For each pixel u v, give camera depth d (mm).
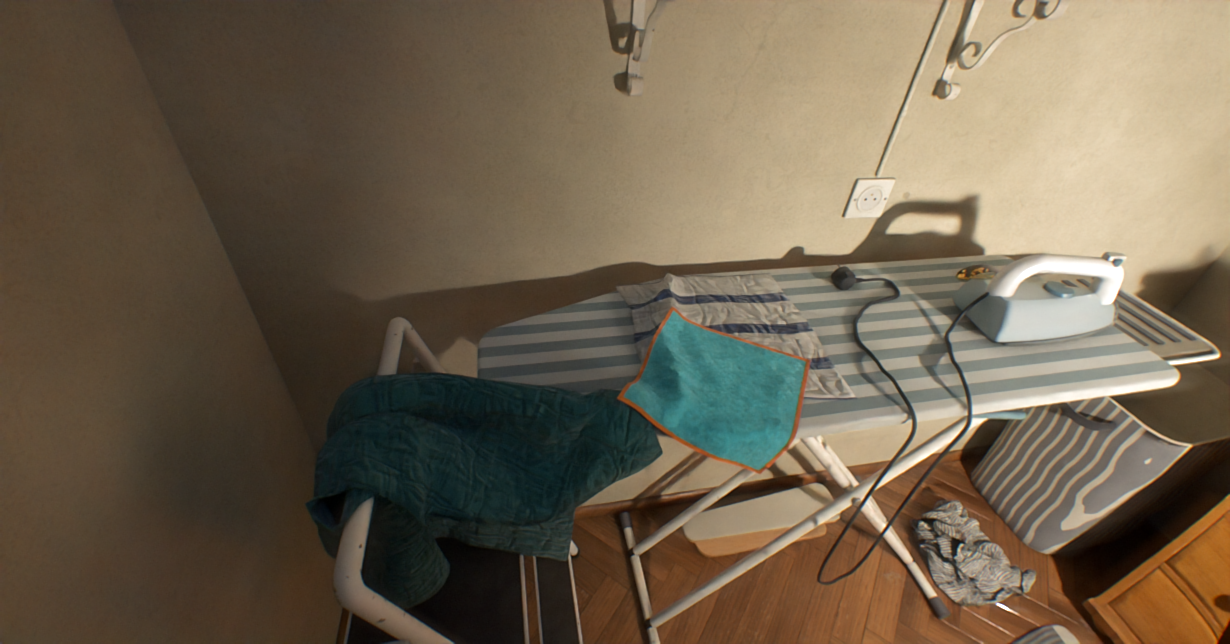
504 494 666
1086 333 884
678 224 964
